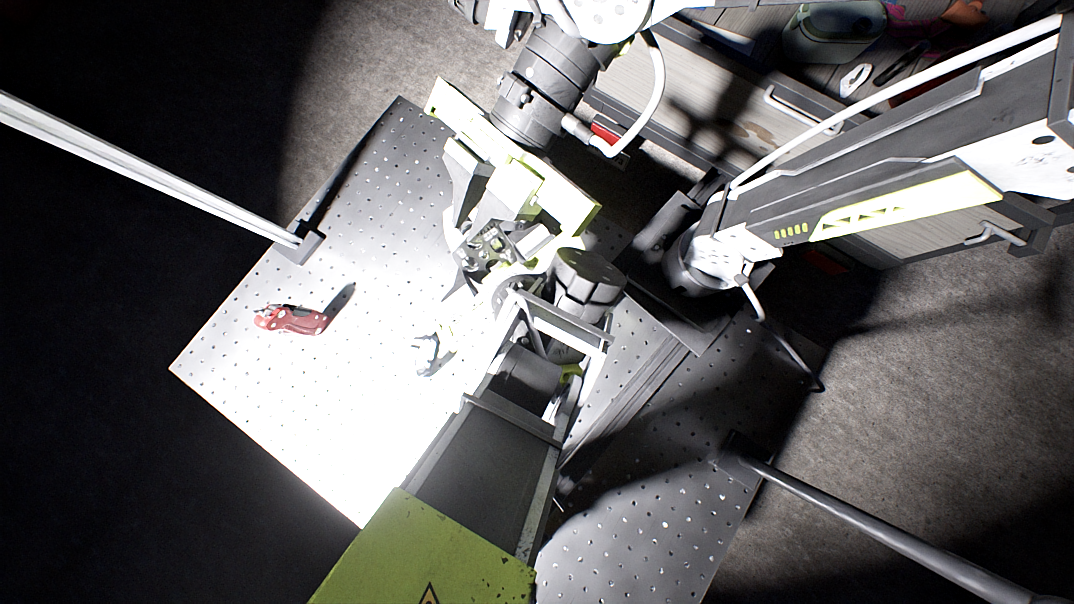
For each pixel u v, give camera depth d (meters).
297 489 1.222
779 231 0.278
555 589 0.453
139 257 1.413
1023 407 1.224
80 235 1.439
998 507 1.162
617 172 1.443
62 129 0.272
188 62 1.605
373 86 1.556
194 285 1.384
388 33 1.613
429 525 0.133
